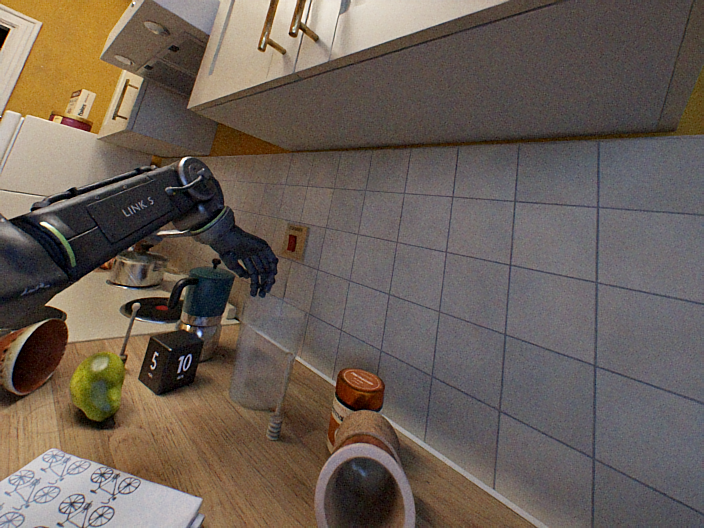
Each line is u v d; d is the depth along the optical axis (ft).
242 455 1.253
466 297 1.585
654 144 1.274
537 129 1.492
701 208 1.140
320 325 2.158
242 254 1.602
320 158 2.666
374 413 1.259
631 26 0.792
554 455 1.213
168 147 4.323
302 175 2.766
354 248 2.150
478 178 1.715
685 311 1.097
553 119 1.362
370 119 1.785
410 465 1.381
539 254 1.430
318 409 1.664
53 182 4.648
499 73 1.102
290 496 1.110
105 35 7.332
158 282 3.238
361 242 2.125
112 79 7.438
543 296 1.376
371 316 1.915
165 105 3.910
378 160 2.229
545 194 1.481
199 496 1.044
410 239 1.886
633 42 0.843
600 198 1.341
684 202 1.172
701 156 1.177
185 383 1.642
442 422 1.499
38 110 6.485
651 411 1.084
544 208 1.468
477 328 1.513
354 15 1.220
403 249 1.898
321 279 2.271
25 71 6.339
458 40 0.971
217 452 1.243
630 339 1.166
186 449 1.228
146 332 2.162
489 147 1.723
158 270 3.175
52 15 6.639
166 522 0.889
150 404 1.447
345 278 2.129
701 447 0.996
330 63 1.263
